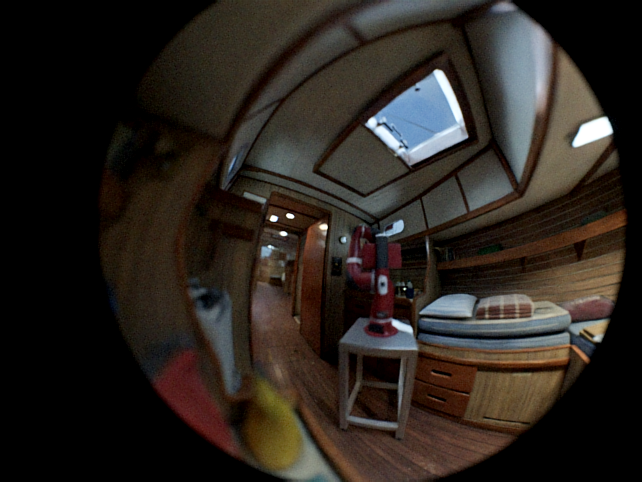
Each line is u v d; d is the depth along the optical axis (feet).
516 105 0.627
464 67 0.885
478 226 3.010
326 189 4.557
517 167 1.322
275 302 9.366
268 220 7.386
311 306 4.702
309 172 3.669
